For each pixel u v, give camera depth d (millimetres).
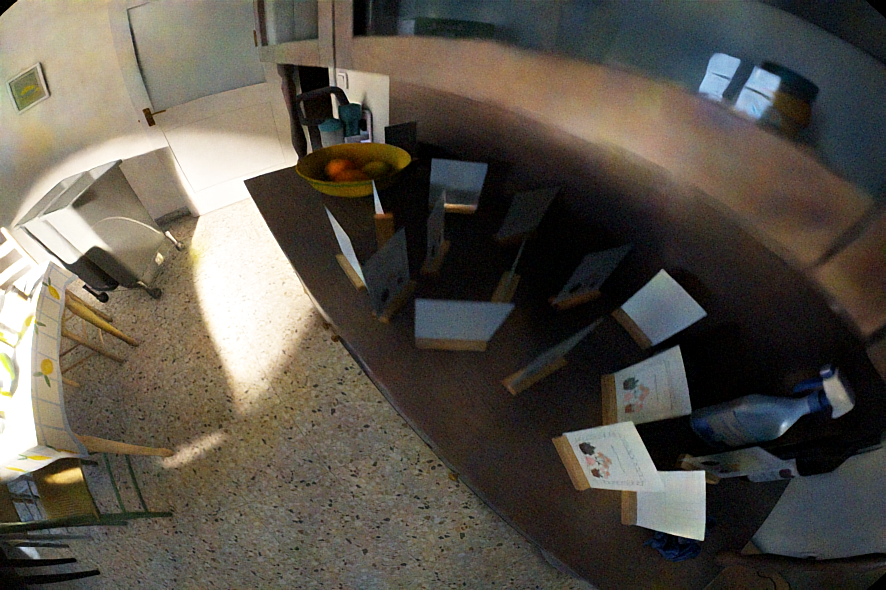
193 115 1272
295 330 1393
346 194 634
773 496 274
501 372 448
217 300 1459
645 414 335
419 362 450
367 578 692
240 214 1936
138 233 1223
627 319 506
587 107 117
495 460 361
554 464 358
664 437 381
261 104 1495
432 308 358
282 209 665
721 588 287
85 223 835
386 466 1034
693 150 93
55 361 532
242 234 1800
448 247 591
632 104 99
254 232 1817
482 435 384
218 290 1501
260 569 642
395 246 419
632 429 257
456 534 859
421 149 803
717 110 73
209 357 1248
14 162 626
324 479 971
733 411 312
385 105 836
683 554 221
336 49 233
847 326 212
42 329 525
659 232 428
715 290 392
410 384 426
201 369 1203
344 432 1110
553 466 356
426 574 726
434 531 864
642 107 97
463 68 152
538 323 510
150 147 1331
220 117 1407
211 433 1019
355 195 644
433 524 885
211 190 1810
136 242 1214
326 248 588
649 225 436
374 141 1036
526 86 132
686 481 234
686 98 79
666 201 388
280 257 1687
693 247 391
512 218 567
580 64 101
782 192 72
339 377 1266
